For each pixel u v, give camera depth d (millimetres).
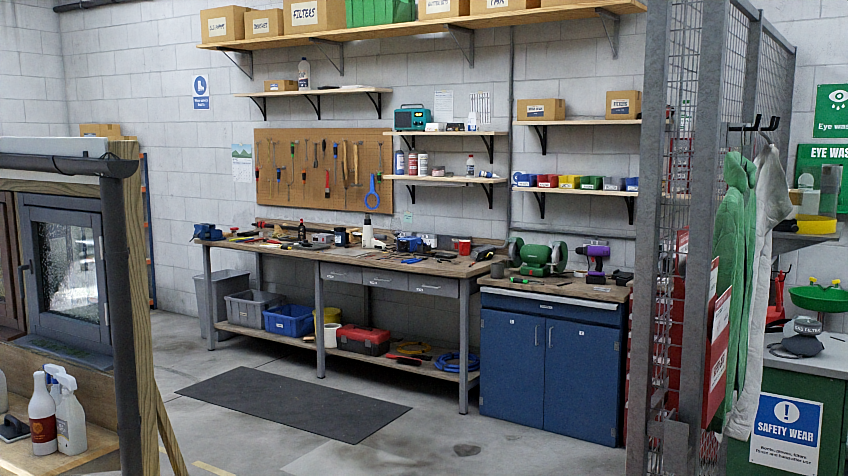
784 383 2381
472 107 4517
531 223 4399
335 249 4757
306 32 4757
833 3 3368
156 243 6572
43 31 6821
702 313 1384
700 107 1334
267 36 4973
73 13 6792
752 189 2018
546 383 3892
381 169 4965
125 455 2305
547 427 3927
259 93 5257
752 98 2415
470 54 4467
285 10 4822
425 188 4808
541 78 4232
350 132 5075
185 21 5926
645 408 1475
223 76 5763
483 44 4415
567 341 3786
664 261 3795
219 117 5858
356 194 5123
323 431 3929
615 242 4116
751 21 2385
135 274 2351
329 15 4685
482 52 4427
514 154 4400
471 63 4472
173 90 6135
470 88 4509
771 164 2099
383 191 4982
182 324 6154
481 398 4142
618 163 4042
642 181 1414
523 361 3954
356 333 4680
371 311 5227
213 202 6047
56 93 6975
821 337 2638
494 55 4384
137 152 2318
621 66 3958
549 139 4256
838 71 3393
